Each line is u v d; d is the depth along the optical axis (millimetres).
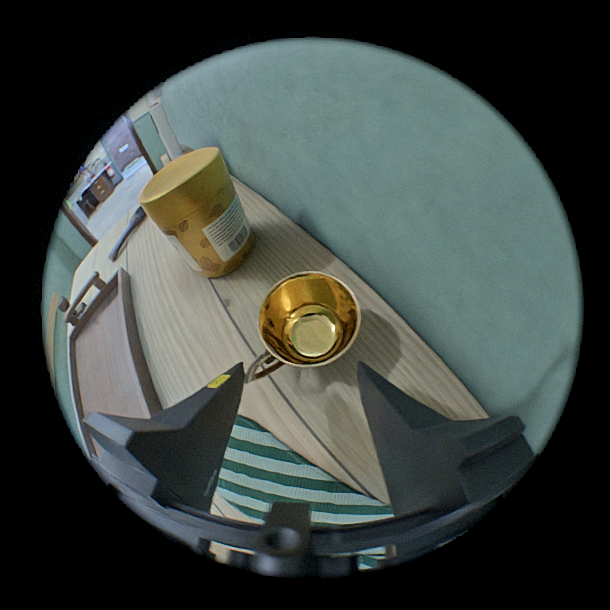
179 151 257
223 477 126
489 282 82
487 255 75
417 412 63
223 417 81
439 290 121
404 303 166
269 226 241
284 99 102
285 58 64
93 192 2365
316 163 137
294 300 168
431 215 92
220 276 216
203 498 53
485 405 130
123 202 2298
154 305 211
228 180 154
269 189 241
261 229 241
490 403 123
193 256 179
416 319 164
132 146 3445
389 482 64
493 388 114
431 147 64
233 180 309
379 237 141
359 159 104
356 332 125
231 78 108
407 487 51
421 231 105
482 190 58
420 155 72
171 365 177
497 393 111
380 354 166
